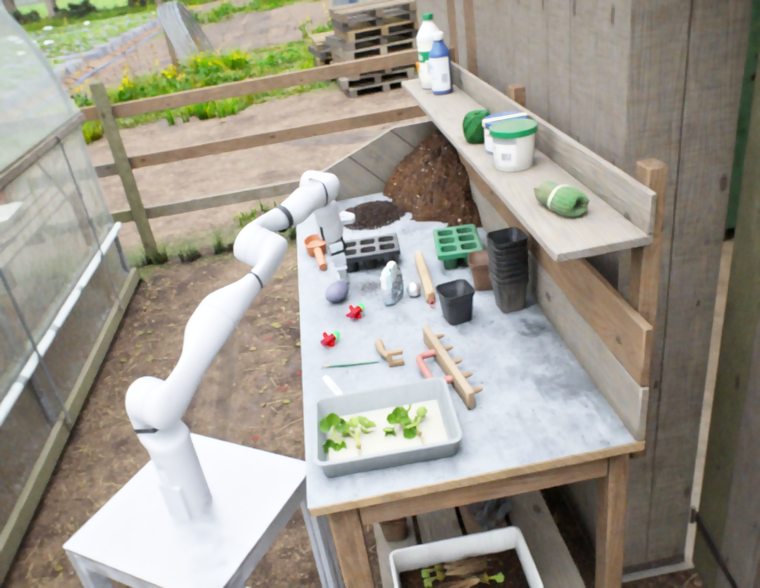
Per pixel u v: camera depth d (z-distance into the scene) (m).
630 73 1.288
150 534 1.431
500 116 1.581
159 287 4.368
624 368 1.271
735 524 1.641
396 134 2.623
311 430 1.448
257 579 2.194
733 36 1.280
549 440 1.310
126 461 2.836
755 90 1.309
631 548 1.946
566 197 1.170
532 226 1.185
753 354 1.445
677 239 1.476
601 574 1.509
